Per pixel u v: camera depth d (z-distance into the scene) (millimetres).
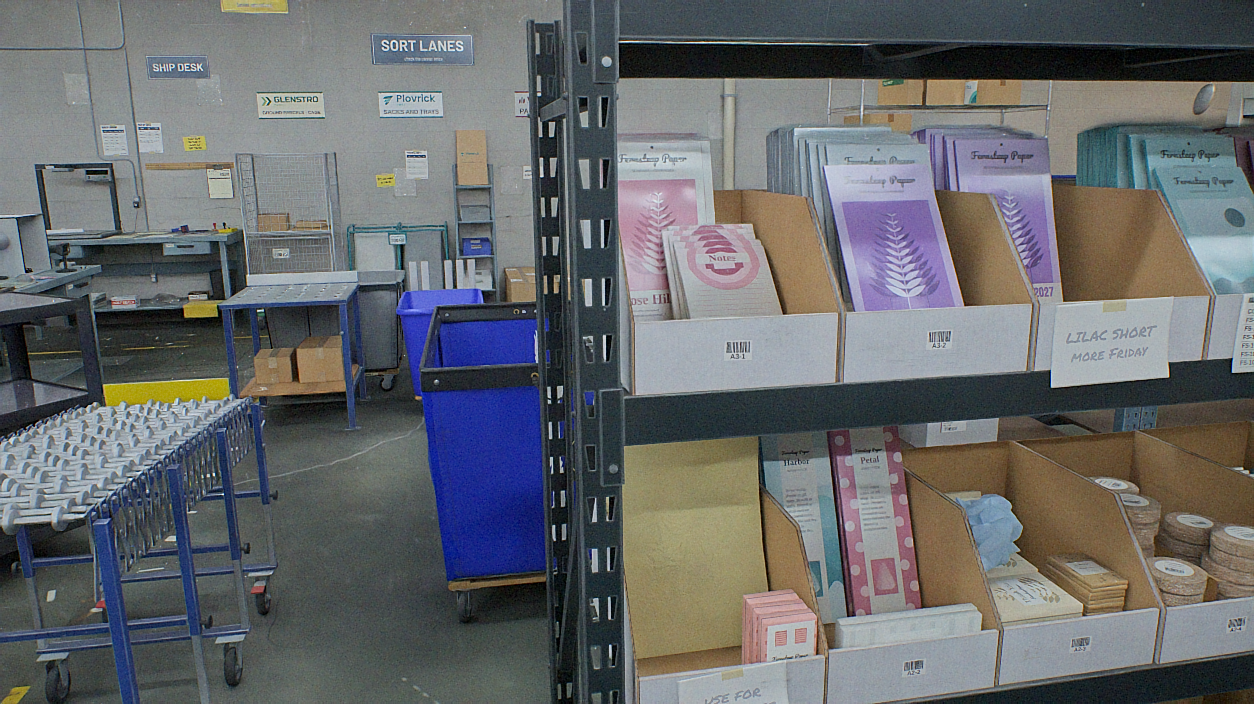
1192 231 1460
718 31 1107
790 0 1115
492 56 8840
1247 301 1340
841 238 1336
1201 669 1491
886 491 1653
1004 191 1528
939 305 1321
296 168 8722
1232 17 1236
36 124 8206
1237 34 1244
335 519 3935
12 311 3219
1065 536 1687
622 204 1502
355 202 8897
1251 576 1513
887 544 1636
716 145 9465
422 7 8618
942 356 1269
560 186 1672
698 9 1096
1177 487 1790
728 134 9321
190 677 2745
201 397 3009
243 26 8357
